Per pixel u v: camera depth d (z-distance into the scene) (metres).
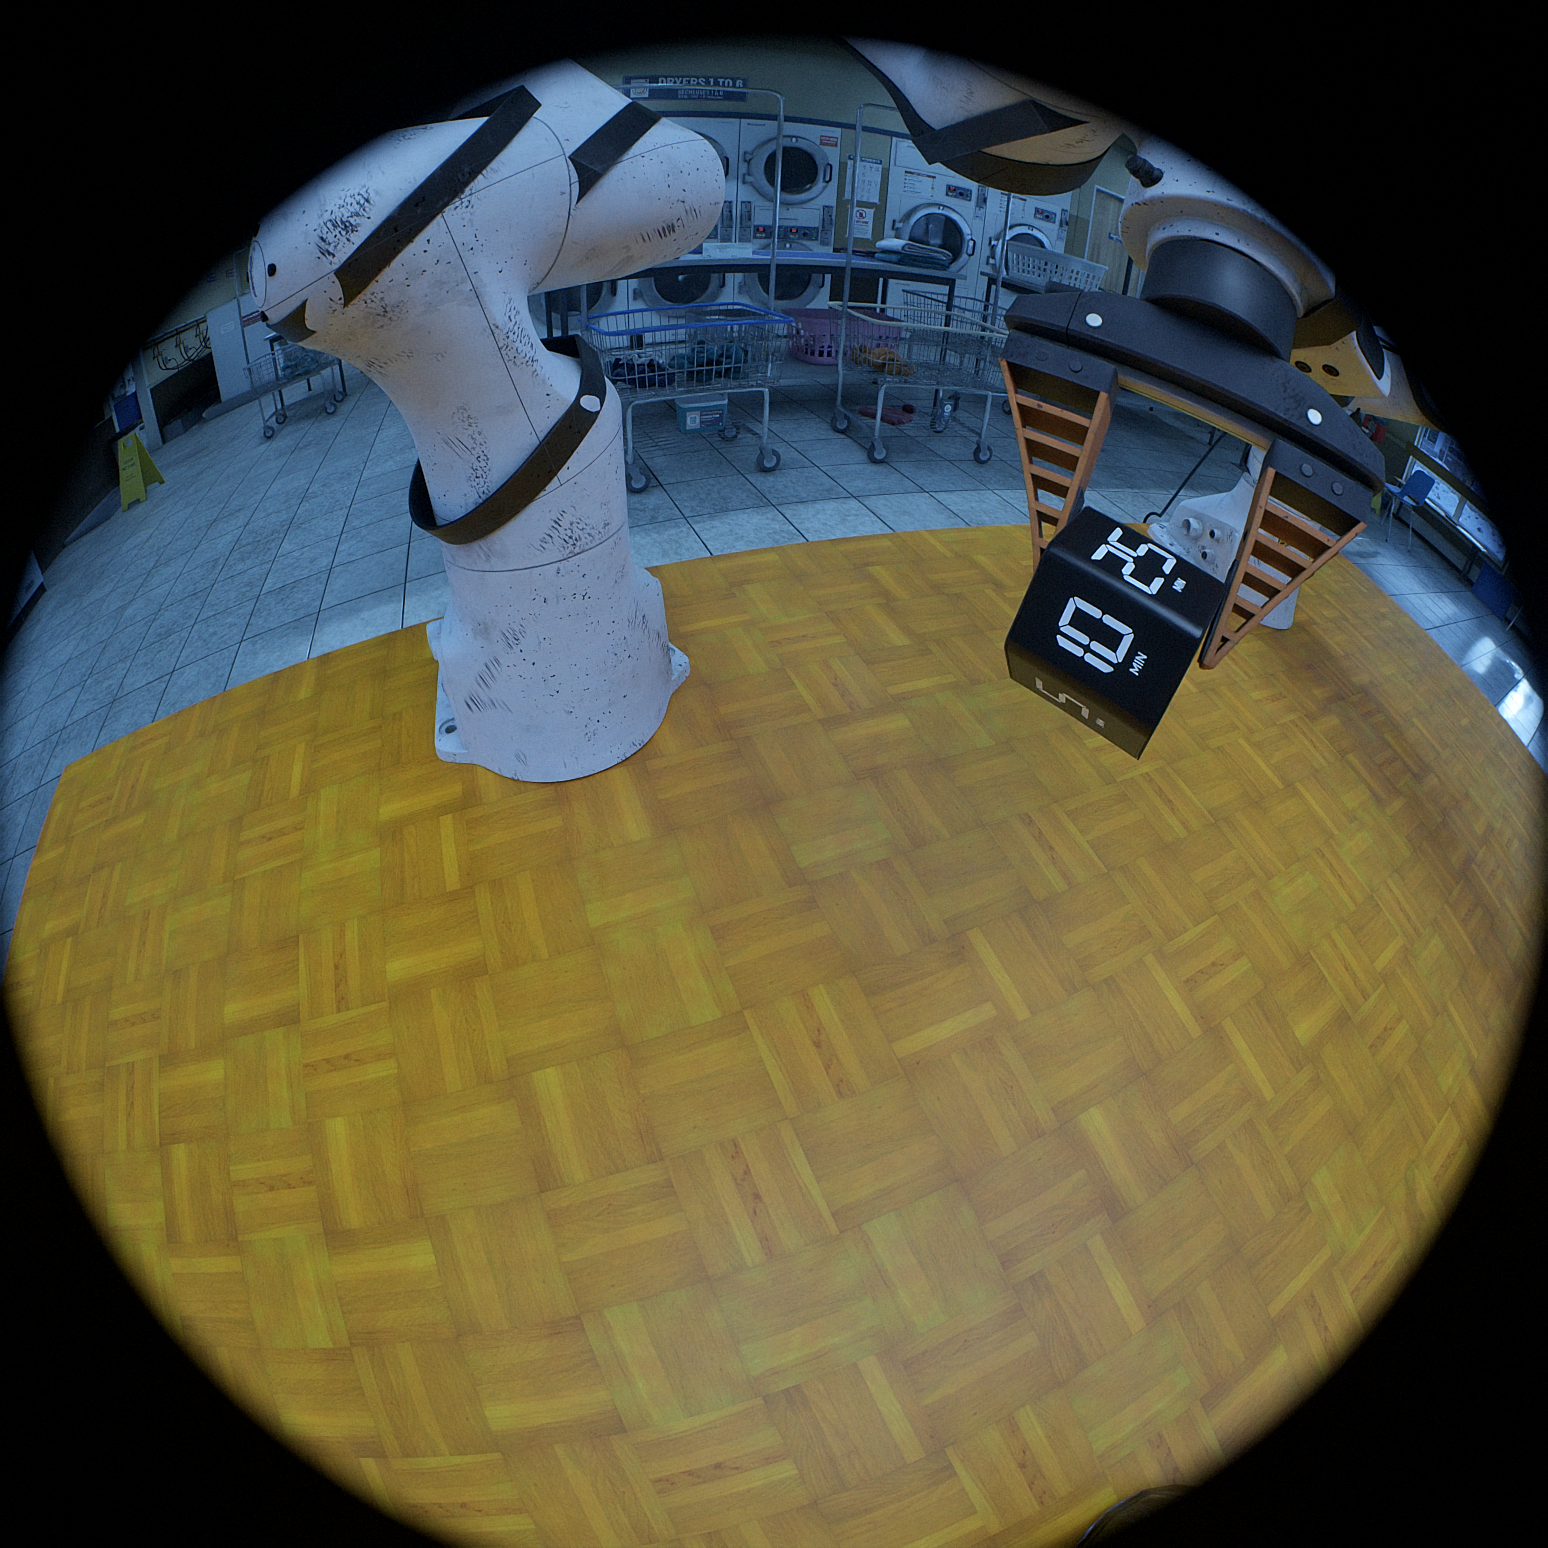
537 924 0.362
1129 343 0.164
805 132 3.167
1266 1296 0.224
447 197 0.160
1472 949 0.354
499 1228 0.258
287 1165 0.258
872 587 0.587
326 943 0.342
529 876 0.381
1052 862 0.402
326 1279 0.225
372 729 0.455
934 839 0.410
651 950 0.356
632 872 0.386
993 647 0.540
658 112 2.773
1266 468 0.158
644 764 0.439
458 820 0.404
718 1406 0.213
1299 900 0.387
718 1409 0.212
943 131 0.183
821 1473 0.192
